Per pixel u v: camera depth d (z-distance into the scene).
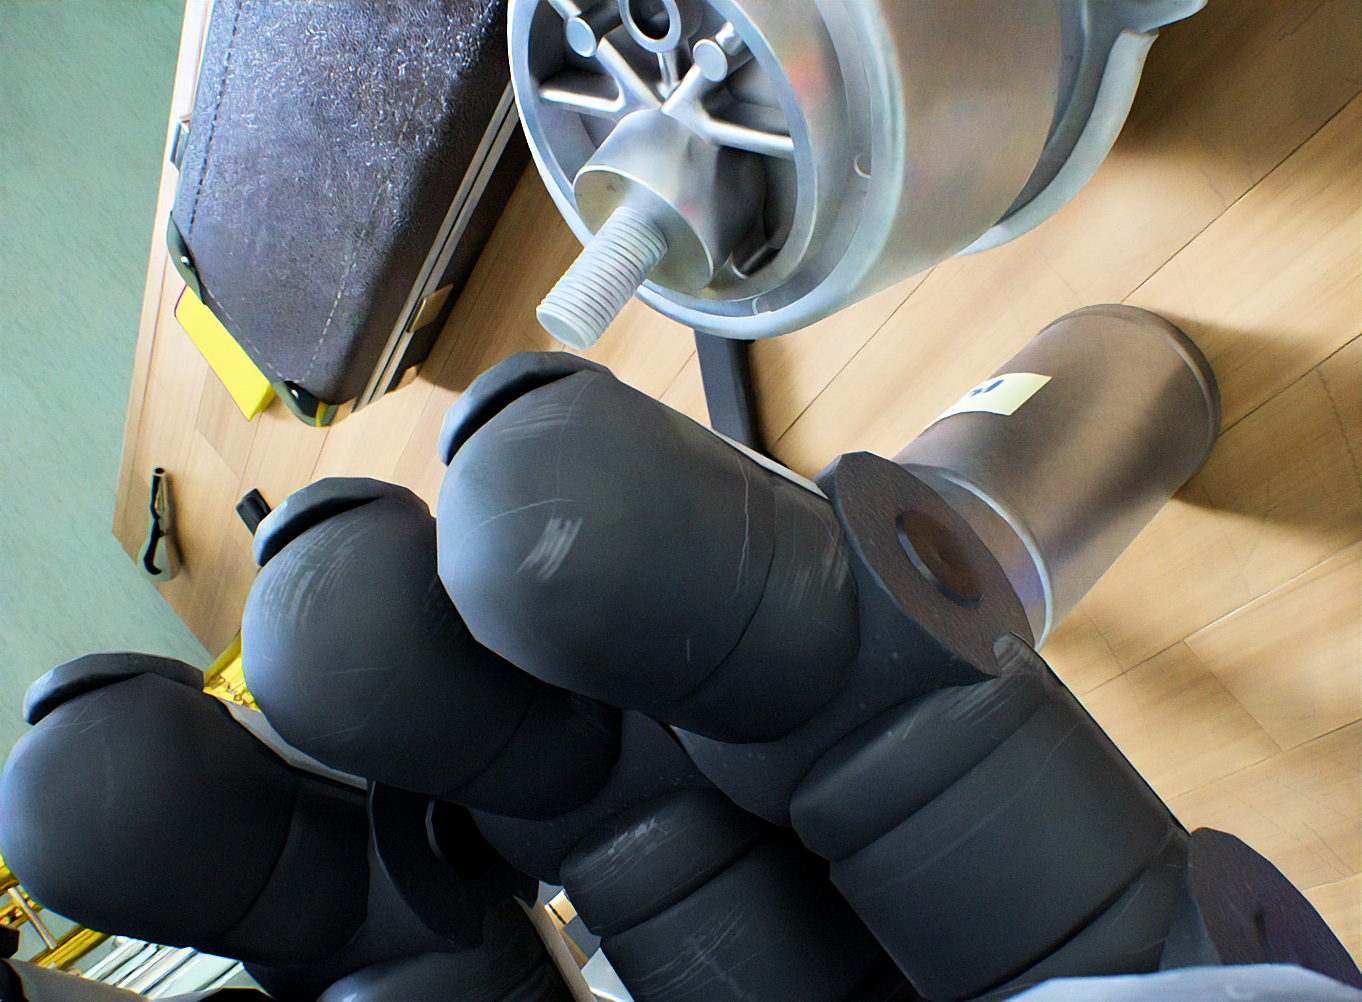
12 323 1.040
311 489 0.096
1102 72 0.262
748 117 0.230
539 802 0.101
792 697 0.085
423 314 0.500
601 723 0.100
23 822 0.093
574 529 0.075
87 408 1.034
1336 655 0.351
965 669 0.086
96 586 0.973
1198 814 0.410
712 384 0.440
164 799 0.093
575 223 0.276
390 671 0.089
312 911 0.102
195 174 0.499
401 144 0.409
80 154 1.138
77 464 1.010
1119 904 0.084
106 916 0.095
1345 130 0.287
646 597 0.077
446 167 0.410
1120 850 0.085
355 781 0.107
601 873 0.104
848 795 0.088
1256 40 0.290
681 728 0.089
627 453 0.077
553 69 0.256
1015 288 0.360
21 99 1.139
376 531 0.092
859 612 0.086
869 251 0.231
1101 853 0.085
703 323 0.266
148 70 1.209
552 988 0.112
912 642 0.085
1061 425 0.299
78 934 0.635
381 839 0.105
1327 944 0.093
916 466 0.286
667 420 0.080
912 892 0.087
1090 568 0.295
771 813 0.095
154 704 0.097
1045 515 0.282
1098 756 0.088
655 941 0.103
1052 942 0.084
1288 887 0.095
